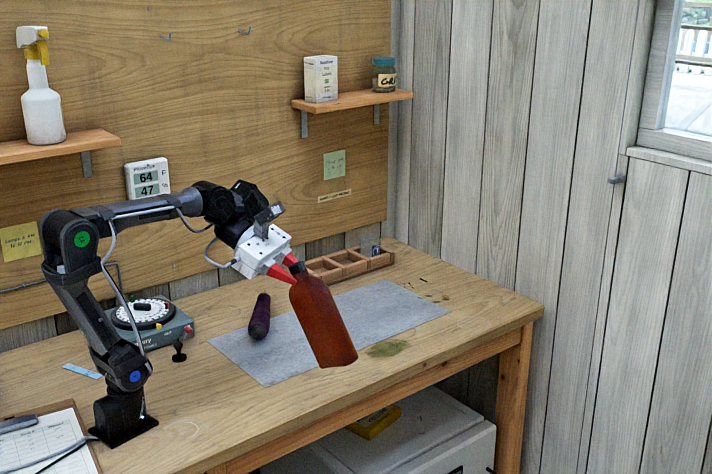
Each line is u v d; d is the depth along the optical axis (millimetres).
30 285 1655
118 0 1604
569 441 1996
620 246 1735
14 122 1544
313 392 1516
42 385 1539
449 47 2007
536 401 2055
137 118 1705
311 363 1616
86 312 1259
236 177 1915
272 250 1424
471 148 2028
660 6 1570
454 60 2003
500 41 1869
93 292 1760
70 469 1290
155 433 1390
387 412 2036
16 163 1569
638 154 1645
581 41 1692
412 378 1690
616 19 1615
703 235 1573
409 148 2222
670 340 1691
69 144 1523
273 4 1840
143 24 1653
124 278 1799
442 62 2039
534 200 1900
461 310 1852
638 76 1613
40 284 1675
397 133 2248
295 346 1683
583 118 1734
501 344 1873
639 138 1674
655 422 1772
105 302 1806
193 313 1832
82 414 1446
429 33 2052
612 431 1877
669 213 1621
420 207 2244
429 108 2118
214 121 1830
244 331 1747
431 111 2115
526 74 1830
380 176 2229
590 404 1911
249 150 1916
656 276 1681
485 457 2041
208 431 1396
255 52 1846
